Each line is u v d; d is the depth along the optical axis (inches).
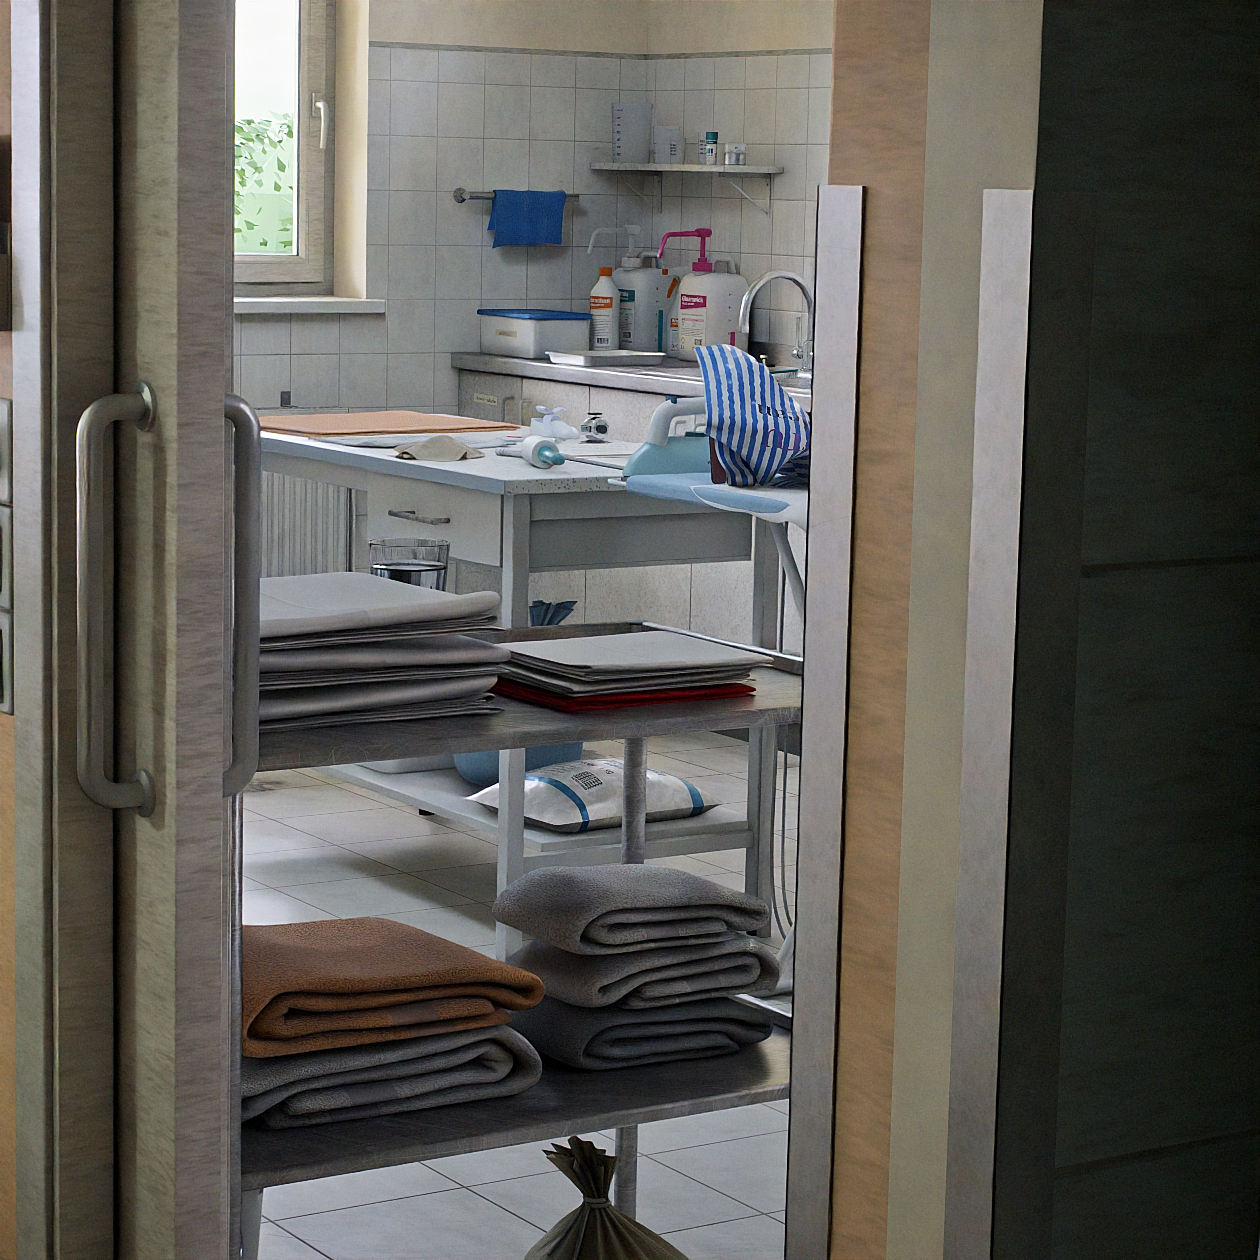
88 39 94.56
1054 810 50.37
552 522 221.23
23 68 95.34
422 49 345.45
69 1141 98.97
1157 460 50.68
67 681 96.90
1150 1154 52.61
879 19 51.58
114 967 99.64
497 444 240.34
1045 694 49.95
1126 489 50.40
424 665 111.33
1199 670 51.78
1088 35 48.75
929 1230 52.33
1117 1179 52.27
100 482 94.36
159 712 95.68
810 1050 54.76
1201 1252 53.57
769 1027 122.10
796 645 302.11
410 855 258.86
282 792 283.76
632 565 225.37
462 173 350.18
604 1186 125.94
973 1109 51.08
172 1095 96.50
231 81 97.27
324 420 257.92
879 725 52.68
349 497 344.31
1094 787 50.85
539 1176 176.67
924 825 51.82
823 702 53.86
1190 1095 52.94
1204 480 51.29
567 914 118.39
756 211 345.03
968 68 49.76
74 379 95.74
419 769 249.03
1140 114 49.53
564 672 114.43
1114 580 50.51
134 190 95.01
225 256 97.93
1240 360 51.38
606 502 222.06
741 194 347.20
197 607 94.62
